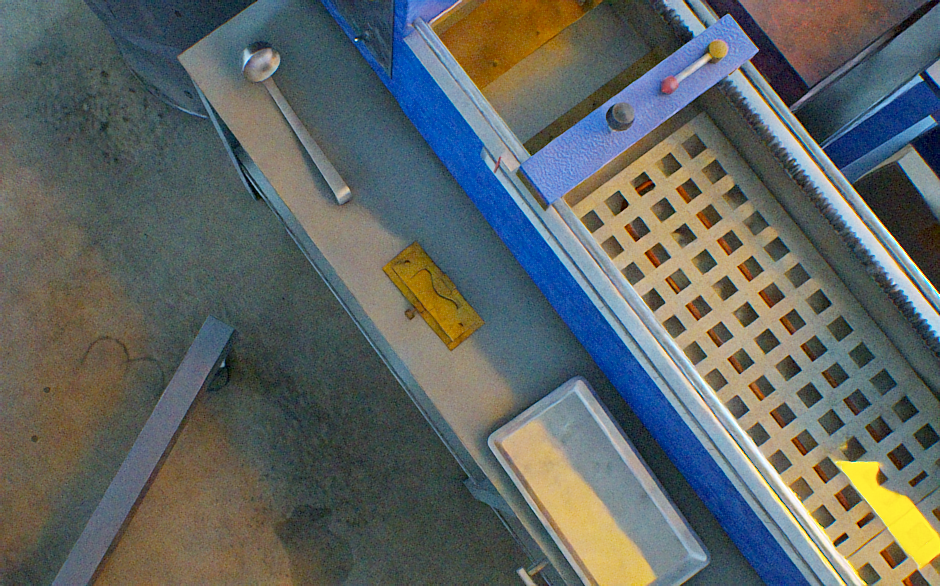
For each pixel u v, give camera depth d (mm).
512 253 1187
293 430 1760
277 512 1742
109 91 1837
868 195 1536
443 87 988
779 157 955
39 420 1763
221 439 1758
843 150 1226
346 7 1107
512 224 1084
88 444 1758
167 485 1748
